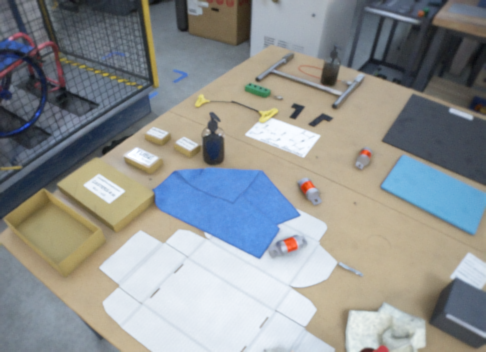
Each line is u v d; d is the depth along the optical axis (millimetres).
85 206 997
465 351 712
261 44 2832
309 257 892
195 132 1238
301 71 1509
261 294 831
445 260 868
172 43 3663
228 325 784
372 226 950
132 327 787
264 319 790
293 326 776
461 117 1271
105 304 825
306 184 1011
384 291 822
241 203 1003
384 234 931
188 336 771
